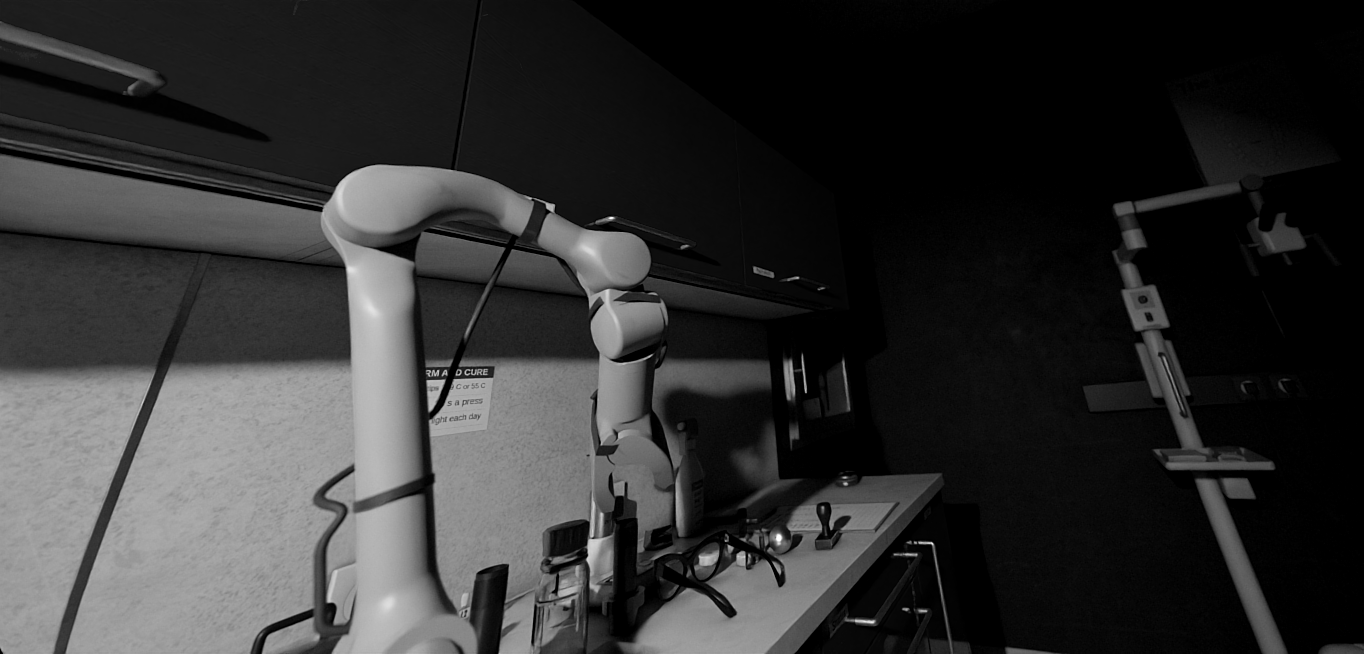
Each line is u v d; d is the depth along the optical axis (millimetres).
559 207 721
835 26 2907
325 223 426
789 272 1352
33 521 506
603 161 824
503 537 854
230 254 655
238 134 442
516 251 773
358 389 398
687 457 1150
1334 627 1744
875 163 2955
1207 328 2077
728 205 1151
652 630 660
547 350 1009
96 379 553
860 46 3107
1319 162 2066
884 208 2851
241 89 452
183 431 592
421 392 418
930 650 1057
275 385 660
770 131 2307
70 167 413
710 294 1255
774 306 1538
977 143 2718
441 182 460
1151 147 2347
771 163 1422
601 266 553
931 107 2897
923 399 2478
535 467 929
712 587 778
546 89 753
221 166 436
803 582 754
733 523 1148
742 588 759
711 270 1026
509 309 958
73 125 374
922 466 2397
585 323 1108
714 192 1111
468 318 886
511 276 902
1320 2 2230
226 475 611
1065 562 2071
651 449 607
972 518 2251
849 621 782
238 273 656
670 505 1200
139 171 429
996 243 2531
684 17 1852
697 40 1899
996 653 2090
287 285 691
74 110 376
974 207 2630
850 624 783
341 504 395
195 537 584
